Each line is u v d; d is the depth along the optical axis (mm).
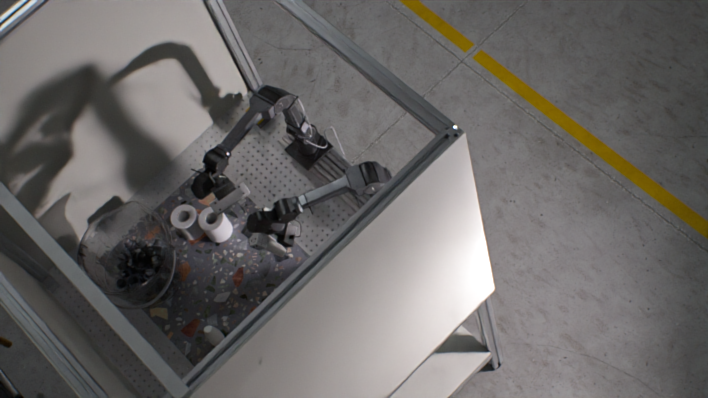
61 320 3308
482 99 4678
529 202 4430
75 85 3294
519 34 4781
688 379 4014
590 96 4583
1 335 4636
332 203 3684
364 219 2472
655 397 4008
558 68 4670
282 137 3799
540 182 4459
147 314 3637
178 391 2364
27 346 4591
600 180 4412
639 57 4617
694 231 4247
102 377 3020
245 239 3687
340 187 3168
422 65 4810
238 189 3337
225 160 3278
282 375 2661
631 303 4172
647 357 4074
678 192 4327
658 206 4318
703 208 4280
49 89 3229
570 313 4200
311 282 2441
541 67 4688
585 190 4406
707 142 4395
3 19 2928
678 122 4456
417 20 4917
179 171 3857
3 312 4682
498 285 4303
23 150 3316
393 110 4740
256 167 3803
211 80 3748
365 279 2652
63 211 3634
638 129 4476
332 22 5003
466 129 4630
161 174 3866
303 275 2451
